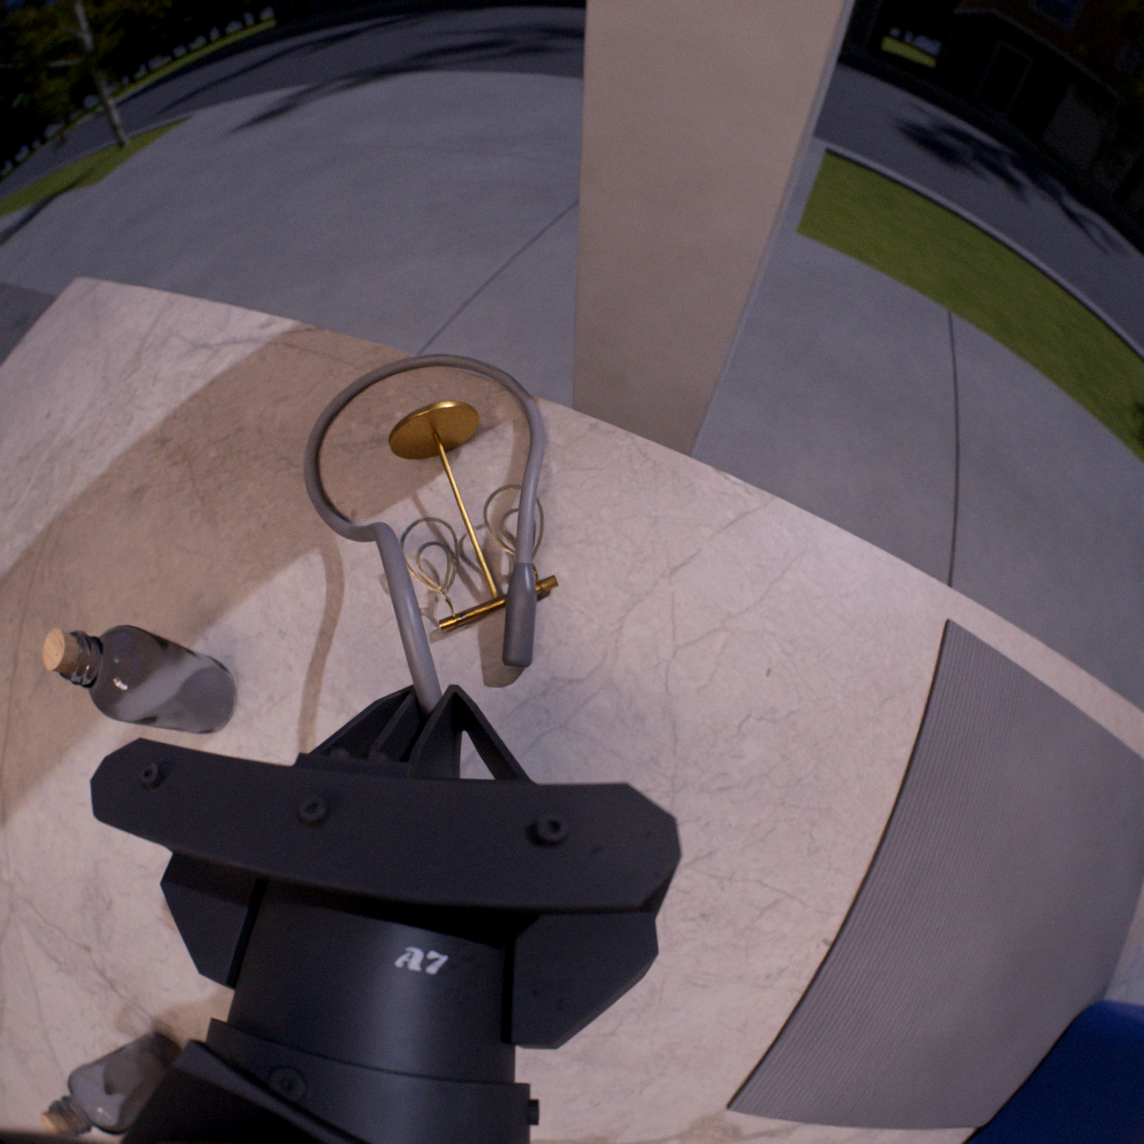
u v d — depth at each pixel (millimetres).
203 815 60
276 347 284
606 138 241
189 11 15949
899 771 196
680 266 312
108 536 228
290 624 214
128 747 68
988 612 228
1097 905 152
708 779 196
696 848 185
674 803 192
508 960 75
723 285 311
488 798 70
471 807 69
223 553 226
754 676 213
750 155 215
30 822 154
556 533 236
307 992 51
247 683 202
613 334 403
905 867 176
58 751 175
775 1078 137
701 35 157
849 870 179
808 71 153
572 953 74
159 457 250
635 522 240
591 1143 125
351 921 63
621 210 289
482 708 205
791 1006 155
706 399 423
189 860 78
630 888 58
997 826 180
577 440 256
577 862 61
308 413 261
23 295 1614
